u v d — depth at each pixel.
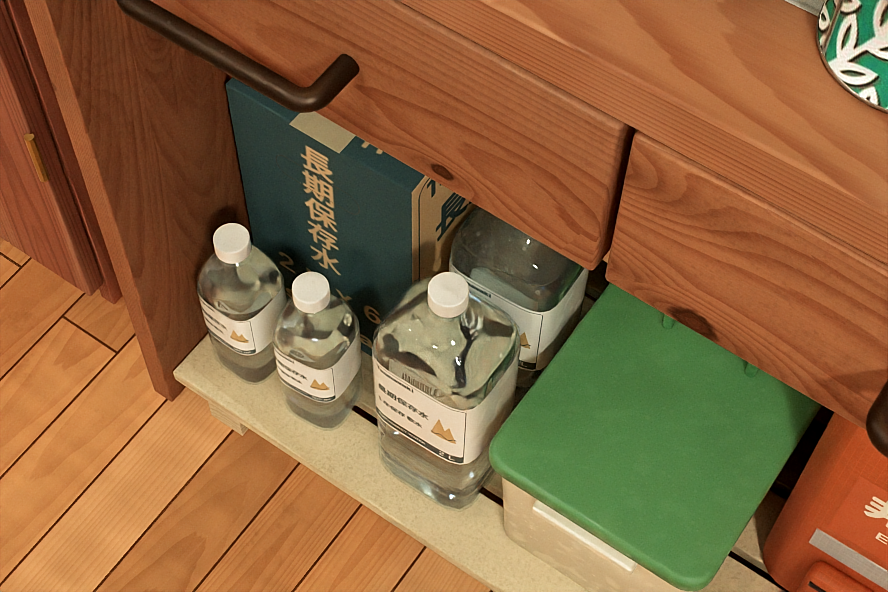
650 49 0.633
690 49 0.634
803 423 1.200
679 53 0.632
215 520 1.393
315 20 0.740
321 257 1.323
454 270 1.231
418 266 1.247
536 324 1.222
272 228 1.343
